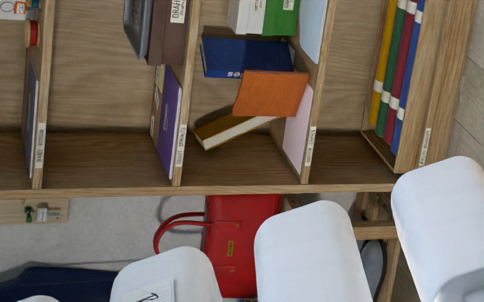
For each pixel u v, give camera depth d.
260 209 2.655
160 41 2.296
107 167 2.433
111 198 2.706
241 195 2.635
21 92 2.486
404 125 2.639
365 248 2.800
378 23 2.818
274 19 2.575
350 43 2.804
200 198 2.813
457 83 2.673
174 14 2.290
